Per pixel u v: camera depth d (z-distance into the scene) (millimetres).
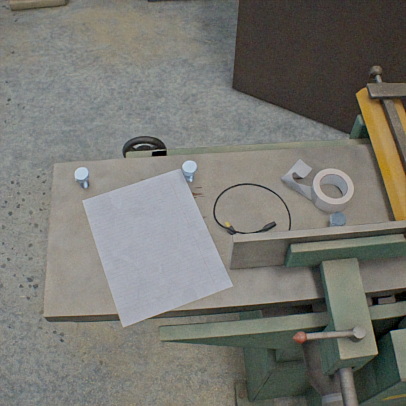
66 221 1003
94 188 1046
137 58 2448
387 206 1033
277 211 1024
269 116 2259
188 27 2577
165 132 2200
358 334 810
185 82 2363
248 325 932
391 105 1104
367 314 854
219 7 2671
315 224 1009
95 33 2548
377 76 1157
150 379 1635
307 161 1092
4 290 1792
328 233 863
